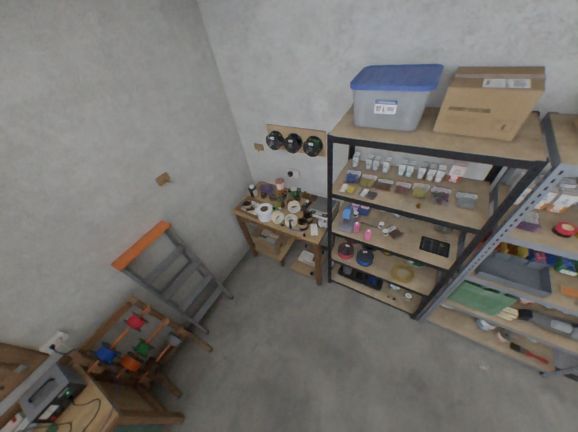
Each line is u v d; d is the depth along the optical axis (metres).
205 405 1.937
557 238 1.067
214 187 2.141
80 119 1.189
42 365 1.375
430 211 1.286
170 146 1.650
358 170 1.579
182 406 1.957
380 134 1.145
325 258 2.727
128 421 1.378
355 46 1.245
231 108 2.023
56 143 1.139
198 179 1.953
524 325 1.549
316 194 2.249
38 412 1.200
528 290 1.290
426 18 1.038
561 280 1.323
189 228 2.028
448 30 1.030
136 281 1.611
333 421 1.747
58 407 1.267
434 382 1.811
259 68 1.620
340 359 2.010
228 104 1.992
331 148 1.267
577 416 1.583
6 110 0.979
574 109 1.007
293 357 2.076
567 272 1.328
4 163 1.017
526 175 0.898
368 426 1.699
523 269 1.393
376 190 1.468
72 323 1.445
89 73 1.167
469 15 0.970
